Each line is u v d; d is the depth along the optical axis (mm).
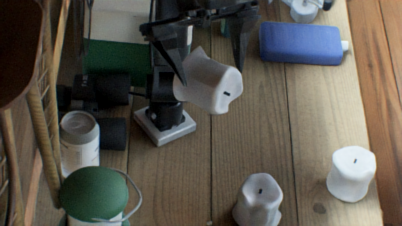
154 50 1508
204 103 1226
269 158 1603
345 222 1517
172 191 1531
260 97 1709
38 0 1148
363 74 2897
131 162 1568
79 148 1453
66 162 1485
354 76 1774
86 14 1575
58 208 1356
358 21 3083
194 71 1232
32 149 1443
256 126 1655
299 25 1815
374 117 2764
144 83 1687
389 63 2945
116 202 1293
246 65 1768
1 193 926
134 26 1586
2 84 742
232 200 1529
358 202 1550
